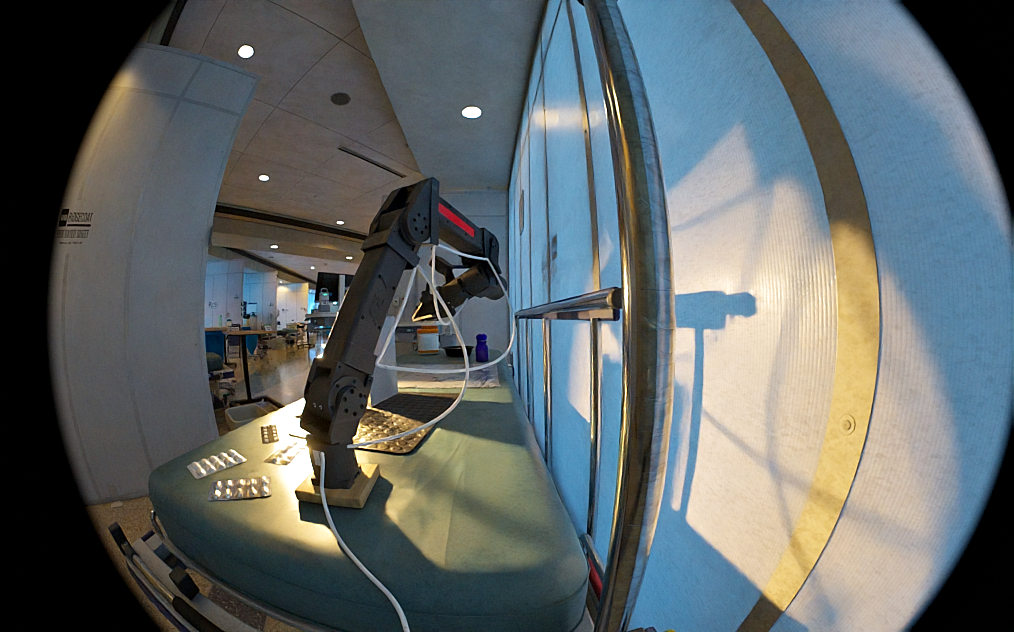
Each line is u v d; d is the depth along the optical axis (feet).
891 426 0.297
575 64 2.388
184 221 2.639
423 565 0.621
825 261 0.524
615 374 1.996
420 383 3.030
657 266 0.359
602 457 2.189
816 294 0.565
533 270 5.735
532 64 5.196
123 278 1.395
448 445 1.517
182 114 1.713
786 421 0.651
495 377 3.414
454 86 5.983
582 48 2.117
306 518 0.692
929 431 0.180
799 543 0.462
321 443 0.869
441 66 5.148
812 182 0.516
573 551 0.739
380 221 1.299
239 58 3.004
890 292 0.330
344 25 3.952
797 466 0.573
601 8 0.354
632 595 0.368
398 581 0.553
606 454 2.111
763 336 0.775
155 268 2.140
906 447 0.236
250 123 6.124
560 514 0.942
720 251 0.968
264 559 0.451
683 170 1.126
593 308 1.289
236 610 0.810
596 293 1.341
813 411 0.556
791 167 0.576
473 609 0.538
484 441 1.595
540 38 4.145
